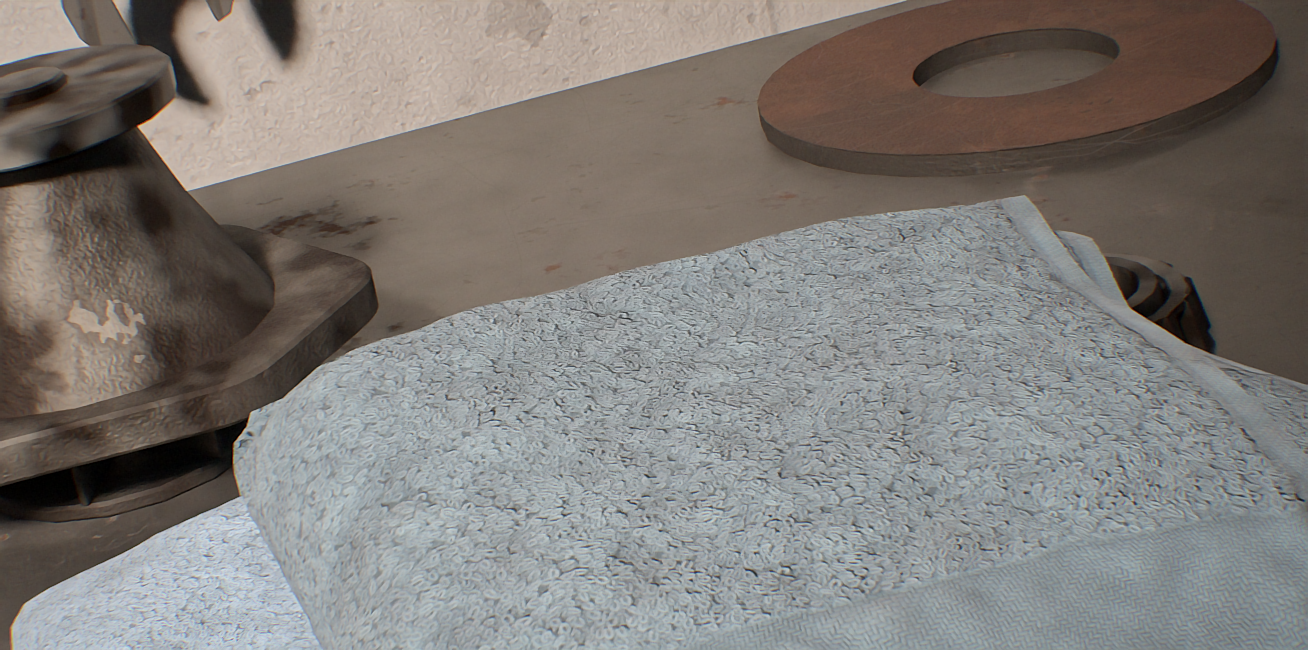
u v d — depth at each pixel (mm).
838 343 452
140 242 588
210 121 857
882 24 822
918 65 778
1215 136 694
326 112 867
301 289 620
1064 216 661
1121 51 755
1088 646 380
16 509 605
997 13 811
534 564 400
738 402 436
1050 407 424
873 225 497
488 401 437
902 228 496
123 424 570
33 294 580
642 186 742
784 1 900
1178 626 384
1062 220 659
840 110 751
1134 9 790
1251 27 754
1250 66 722
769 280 478
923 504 404
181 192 609
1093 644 380
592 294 474
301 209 779
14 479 569
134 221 589
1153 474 409
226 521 495
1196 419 424
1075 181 683
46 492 608
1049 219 661
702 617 383
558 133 801
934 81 781
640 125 793
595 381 445
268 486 446
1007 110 725
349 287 615
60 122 568
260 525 453
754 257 485
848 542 397
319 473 435
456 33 871
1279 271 604
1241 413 427
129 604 475
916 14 826
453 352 452
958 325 453
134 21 840
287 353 587
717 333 461
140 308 584
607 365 450
